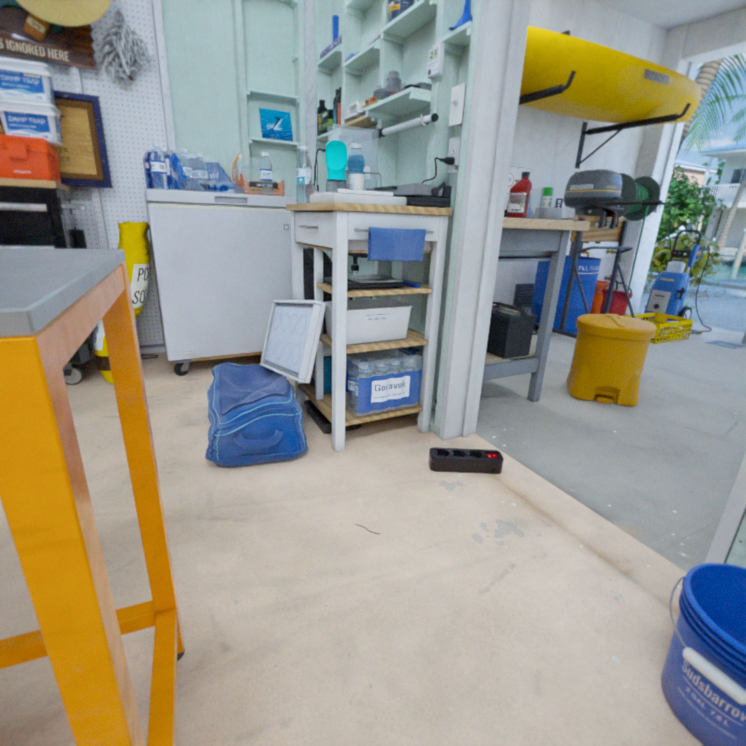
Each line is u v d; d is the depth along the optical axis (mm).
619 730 757
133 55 2156
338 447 1619
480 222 1485
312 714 764
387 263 2084
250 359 2632
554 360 2843
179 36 2317
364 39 2064
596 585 1064
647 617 981
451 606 990
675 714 780
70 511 280
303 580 1046
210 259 2164
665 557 1163
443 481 1468
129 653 857
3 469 257
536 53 2439
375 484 1437
